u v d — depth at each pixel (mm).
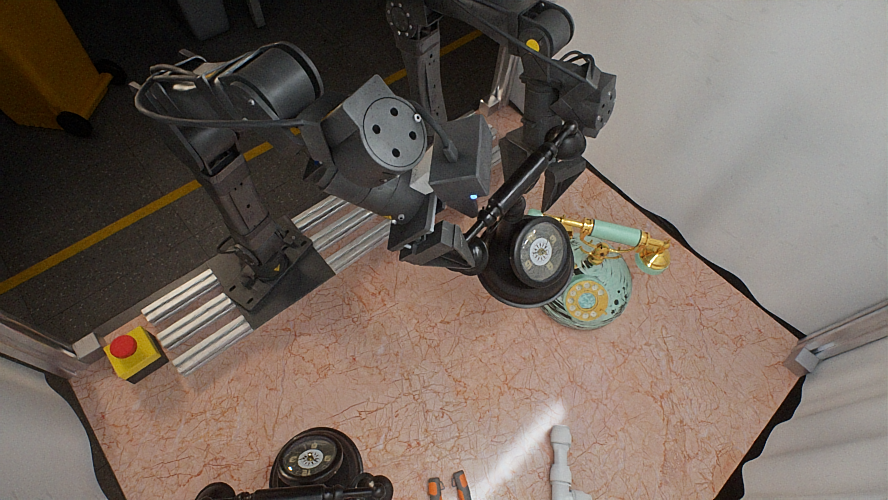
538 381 879
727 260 1008
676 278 1011
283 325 903
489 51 2587
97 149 2078
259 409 823
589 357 909
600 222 786
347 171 371
